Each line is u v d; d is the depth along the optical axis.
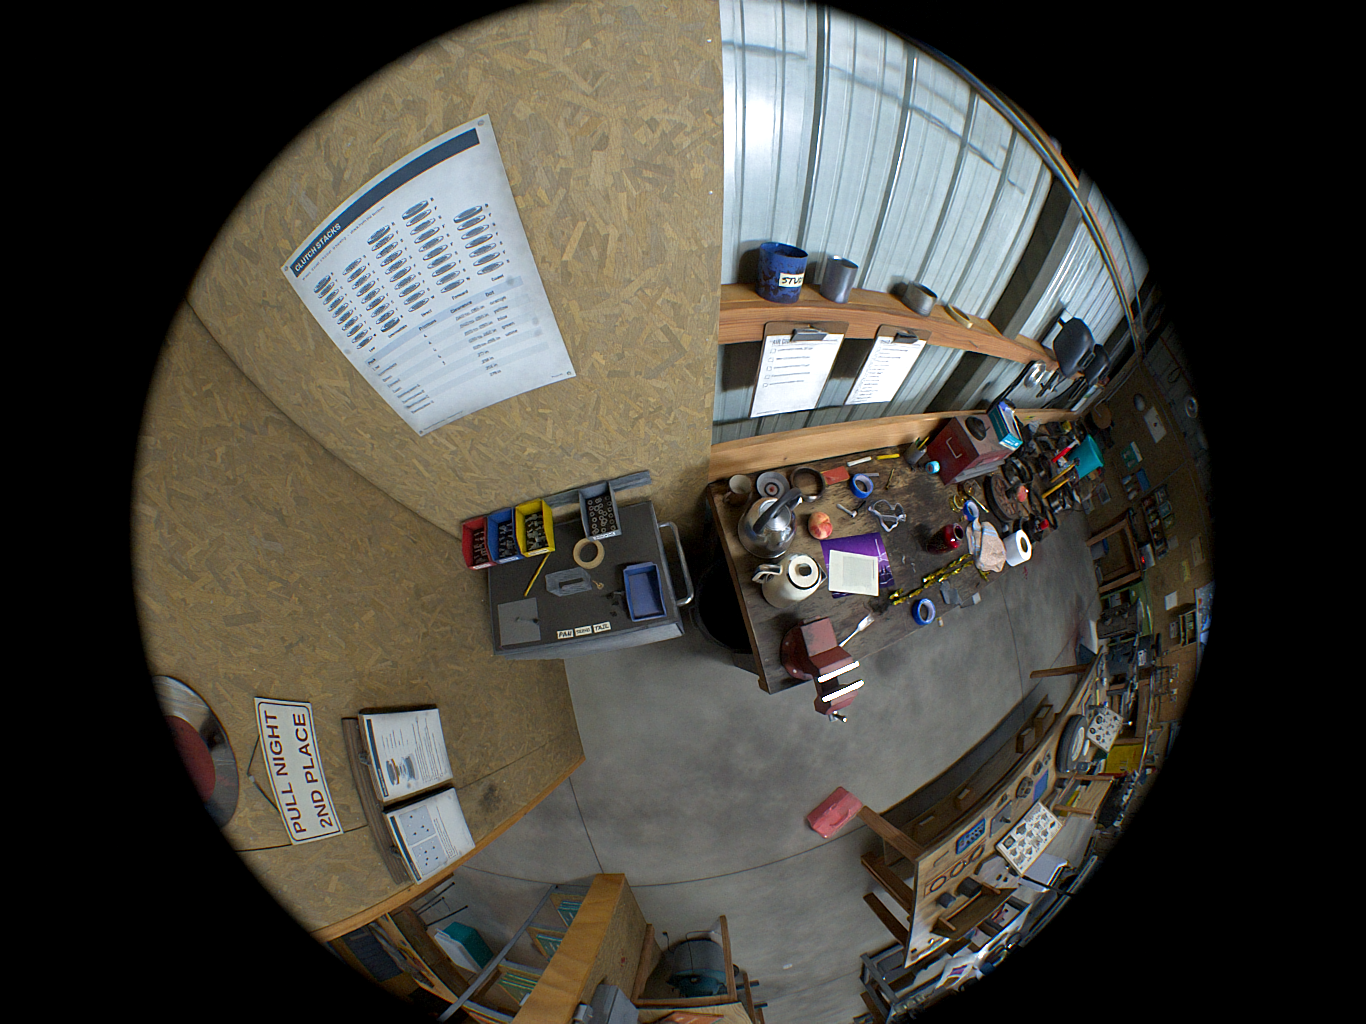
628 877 1.170
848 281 0.475
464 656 0.898
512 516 0.939
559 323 0.461
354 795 0.243
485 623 1.101
